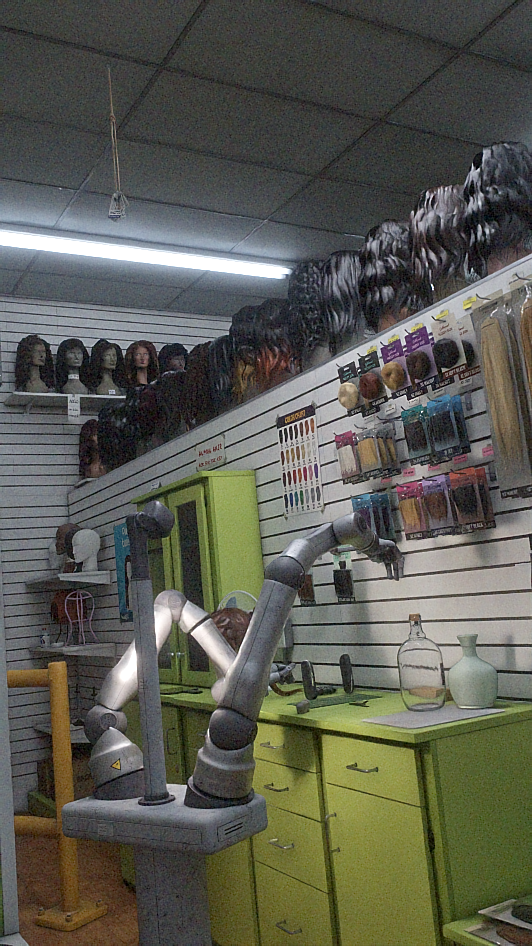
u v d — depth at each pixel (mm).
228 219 5353
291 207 5262
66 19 3409
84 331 6507
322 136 4468
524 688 2407
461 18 3628
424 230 2848
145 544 2122
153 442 5093
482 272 2805
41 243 5313
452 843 2092
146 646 2067
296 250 5914
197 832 1837
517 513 2423
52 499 6166
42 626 5978
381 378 2788
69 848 3618
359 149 4641
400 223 3138
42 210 5009
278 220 5431
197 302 6771
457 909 2067
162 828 1895
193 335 6966
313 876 2548
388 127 4445
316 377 3323
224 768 1921
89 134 4256
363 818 2325
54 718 3689
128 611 5147
